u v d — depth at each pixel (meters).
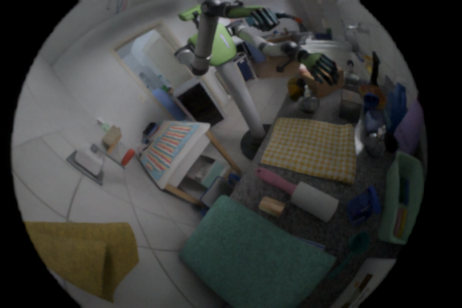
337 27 0.497
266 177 0.299
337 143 0.263
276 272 0.119
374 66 0.149
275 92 2.005
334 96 0.348
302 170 0.289
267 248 0.149
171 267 0.194
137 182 0.620
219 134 2.040
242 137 1.682
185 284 0.158
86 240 0.052
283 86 2.005
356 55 0.372
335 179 0.222
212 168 1.214
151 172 0.961
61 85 0.462
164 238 0.305
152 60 2.006
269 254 0.142
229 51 0.717
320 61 0.223
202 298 0.132
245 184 0.356
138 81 1.339
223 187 1.144
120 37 0.875
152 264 0.168
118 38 0.863
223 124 2.152
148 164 1.061
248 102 1.077
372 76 0.195
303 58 0.277
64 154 0.189
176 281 0.155
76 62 0.578
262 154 0.386
